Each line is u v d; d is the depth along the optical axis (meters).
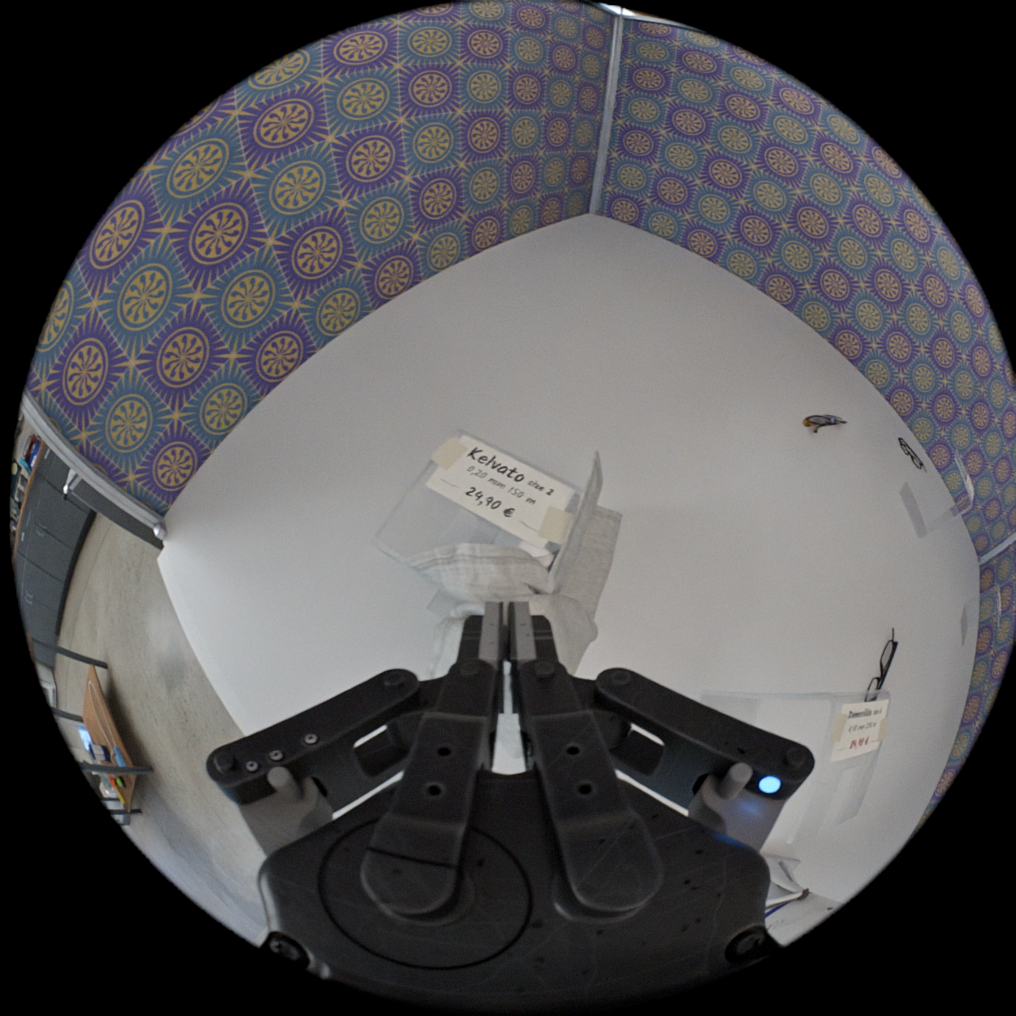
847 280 0.423
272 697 0.273
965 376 0.225
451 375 0.448
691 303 0.566
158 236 0.116
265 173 0.180
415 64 0.142
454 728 0.056
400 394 0.434
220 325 0.294
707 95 0.238
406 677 0.076
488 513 0.181
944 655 0.255
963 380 0.239
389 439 0.404
